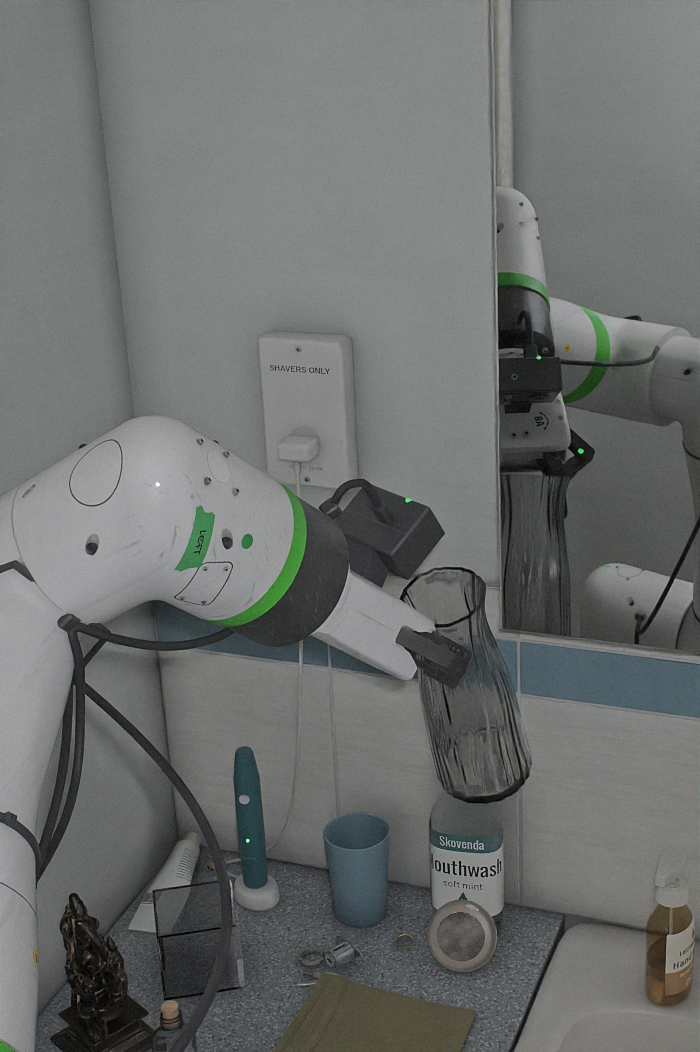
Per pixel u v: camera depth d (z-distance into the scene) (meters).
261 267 1.449
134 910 1.637
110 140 1.457
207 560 0.934
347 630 1.047
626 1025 1.462
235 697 1.641
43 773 0.910
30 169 1.349
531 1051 1.410
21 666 0.915
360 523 1.107
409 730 1.574
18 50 1.315
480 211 1.351
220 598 0.964
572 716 1.498
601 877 1.556
